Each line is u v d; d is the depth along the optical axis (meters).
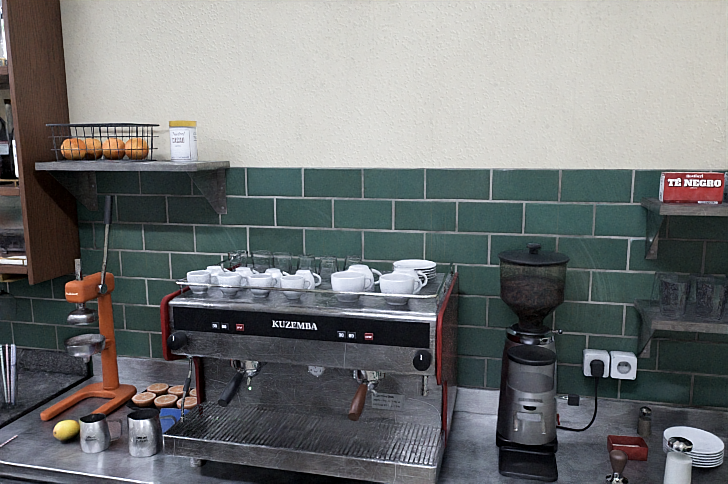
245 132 1.963
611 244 1.754
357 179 1.900
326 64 1.865
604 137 1.713
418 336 1.387
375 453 1.529
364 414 1.628
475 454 1.660
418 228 1.879
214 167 1.888
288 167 1.948
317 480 1.536
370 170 1.885
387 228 1.902
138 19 1.987
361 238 1.928
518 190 1.791
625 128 1.696
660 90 1.661
